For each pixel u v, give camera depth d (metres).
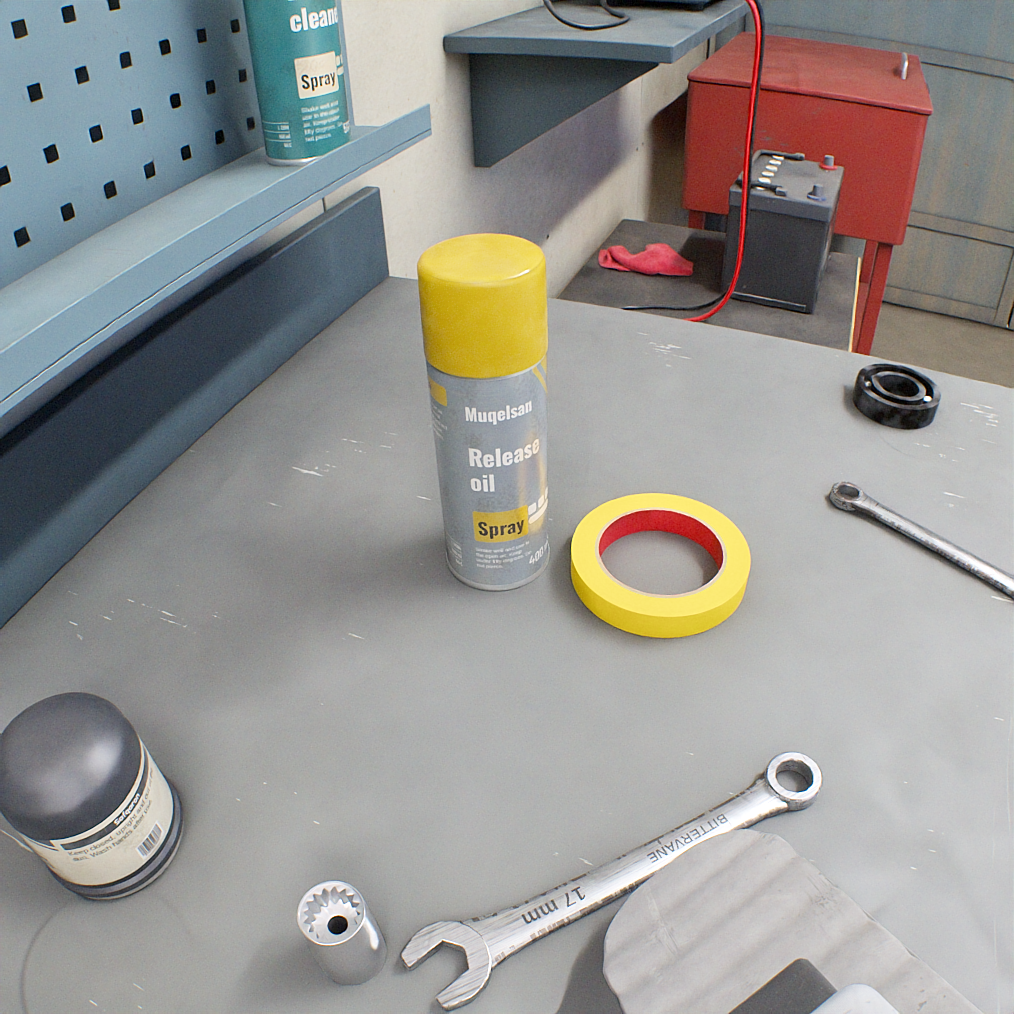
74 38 0.410
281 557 0.530
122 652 0.469
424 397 0.670
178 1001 0.314
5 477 0.463
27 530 0.489
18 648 0.471
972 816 0.370
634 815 0.385
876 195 1.629
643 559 0.519
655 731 0.421
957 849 0.357
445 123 0.925
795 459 0.595
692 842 0.365
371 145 0.538
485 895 0.356
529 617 0.485
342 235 0.754
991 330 2.640
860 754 0.403
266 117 0.531
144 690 0.447
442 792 0.397
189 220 0.474
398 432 0.633
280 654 0.467
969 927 0.327
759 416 0.638
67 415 0.501
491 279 0.374
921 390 0.631
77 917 0.341
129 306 0.376
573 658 0.461
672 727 0.423
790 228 1.294
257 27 0.487
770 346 0.724
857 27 2.236
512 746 0.417
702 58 2.214
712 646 0.464
